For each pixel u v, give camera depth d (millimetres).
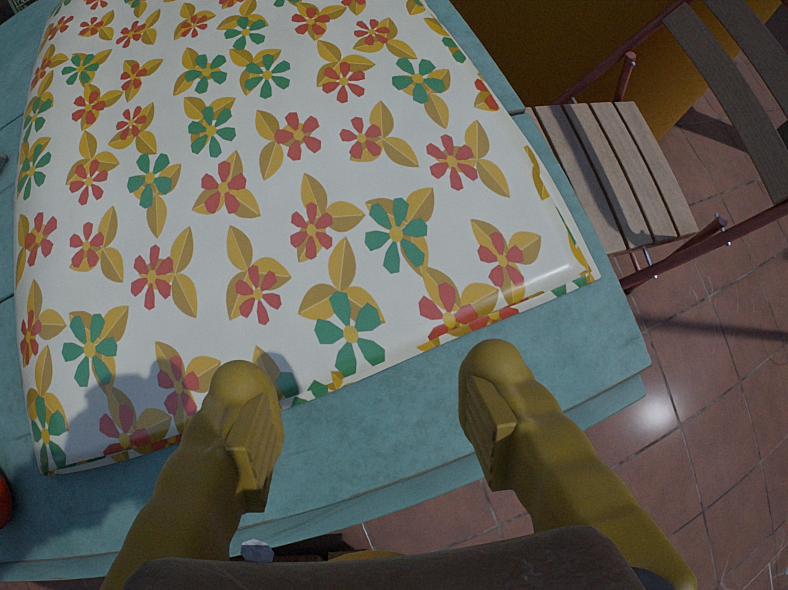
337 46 324
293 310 261
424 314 263
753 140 423
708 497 905
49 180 266
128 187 285
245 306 261
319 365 252
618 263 1080
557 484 71
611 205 621
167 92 311
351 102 307
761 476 915
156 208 280
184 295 263
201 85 312
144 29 337
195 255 271
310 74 315
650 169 644
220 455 85
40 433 210
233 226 278
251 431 94
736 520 881
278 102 307
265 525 252
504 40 795
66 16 324
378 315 262
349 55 321
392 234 277
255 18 337
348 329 259
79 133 288
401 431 250
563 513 64
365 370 258
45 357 223
